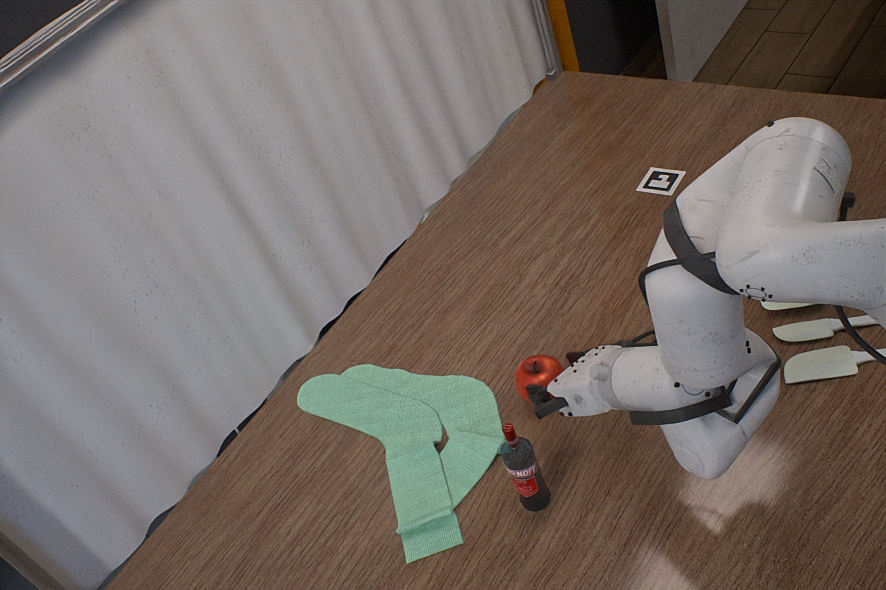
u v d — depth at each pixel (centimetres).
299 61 140.8
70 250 118.1
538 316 145.9
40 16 161.0
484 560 117.7
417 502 126.4
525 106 190.0
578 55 300.5
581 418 129.2
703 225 84.6
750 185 75.5
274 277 145.7
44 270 115.1
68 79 113.0
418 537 122.6
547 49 191.3
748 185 75.7
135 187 123.6
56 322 118.3
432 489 127.2
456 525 122.3
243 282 141.9
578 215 160.6
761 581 105.5
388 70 156.6
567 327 142.4
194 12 124.7
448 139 173.9
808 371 123.0
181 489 140.0
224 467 142.1
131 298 126.9
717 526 111.8
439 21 164.7
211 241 135.5
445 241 166.0
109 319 124.4
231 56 130.6
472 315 150.4
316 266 153.2
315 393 147.5
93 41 114.0
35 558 123.2
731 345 88.1
